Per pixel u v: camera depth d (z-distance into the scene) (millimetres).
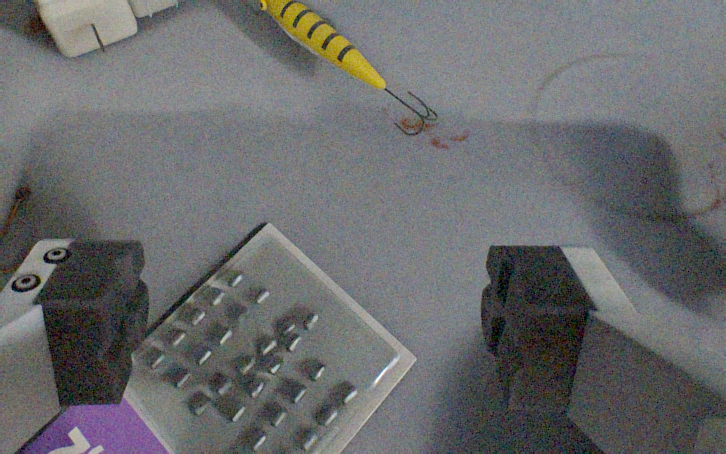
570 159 213
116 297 89
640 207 203
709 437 66
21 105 234
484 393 174
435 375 177
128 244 96
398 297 189
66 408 176
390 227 202
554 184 208
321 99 231
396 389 176
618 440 84
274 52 244
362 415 171
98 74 241
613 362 82
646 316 83
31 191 214
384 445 168
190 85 236
